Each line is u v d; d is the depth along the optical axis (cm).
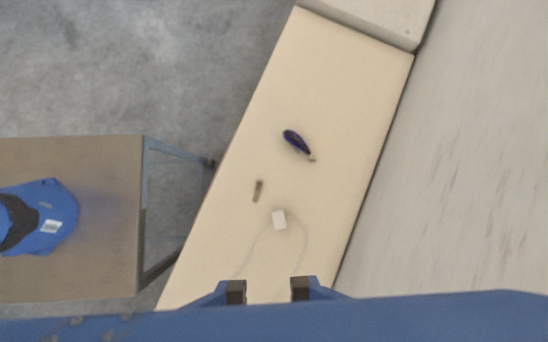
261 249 62.2
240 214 63.1
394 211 49.4
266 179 64.6
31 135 134.0
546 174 24.6
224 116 140.6
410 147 53.8
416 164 48.6
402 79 70.3
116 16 145.5
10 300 55.5
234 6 150.1
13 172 59.3
